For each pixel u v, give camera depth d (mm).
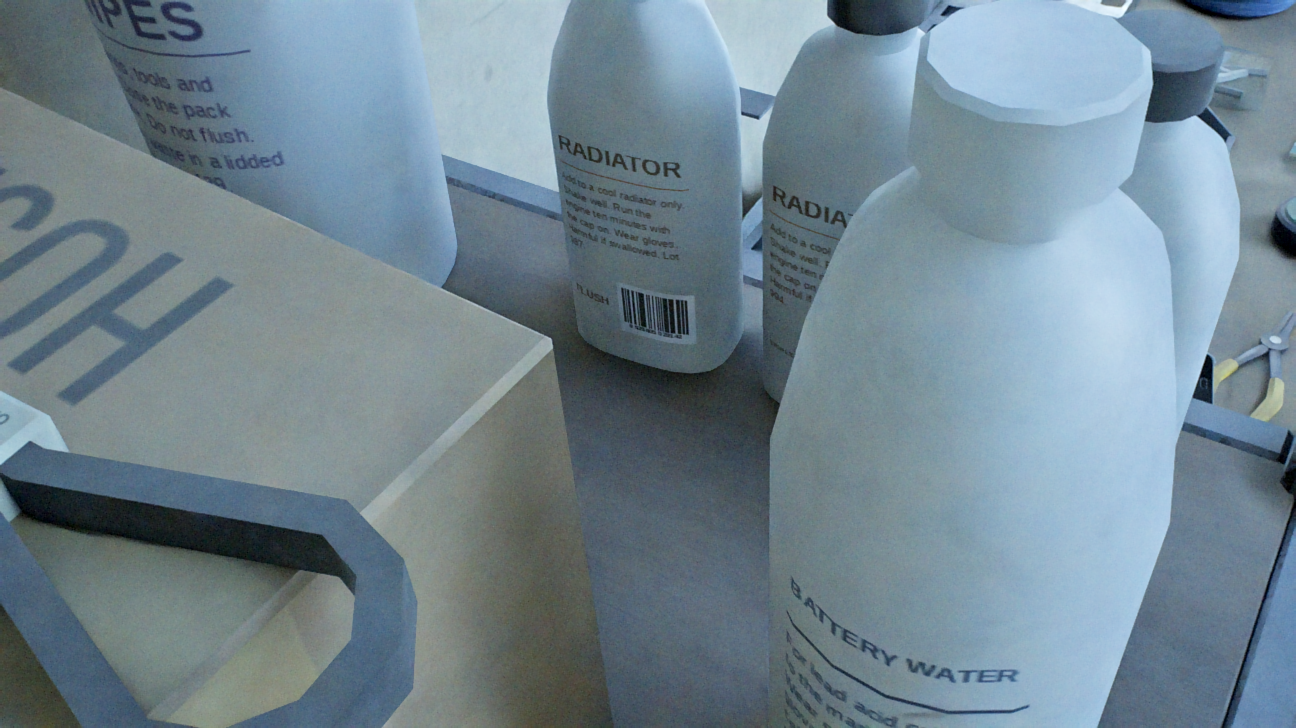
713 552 471
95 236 332
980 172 198
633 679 435
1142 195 359
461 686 318
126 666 238
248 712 251
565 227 509
